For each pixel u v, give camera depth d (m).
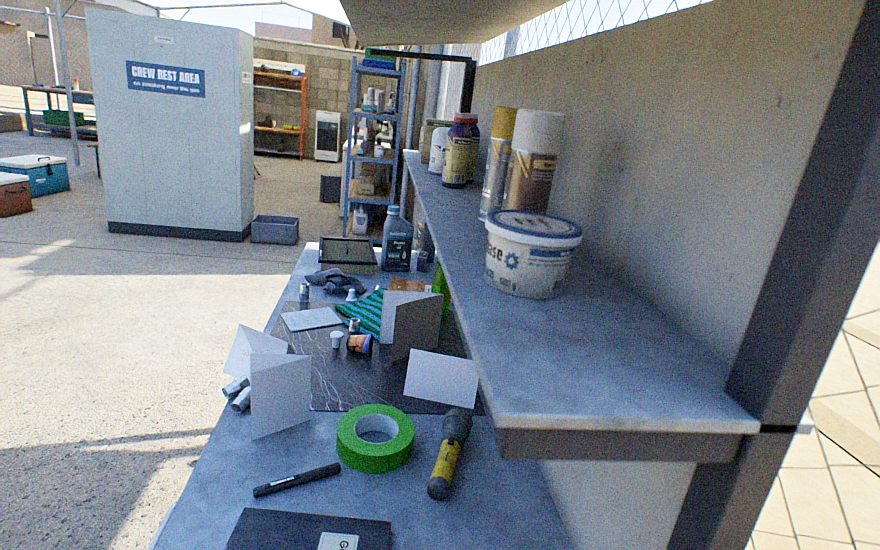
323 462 0.800
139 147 3.975
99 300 2.995
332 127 9.215
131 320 2.810
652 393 0.367
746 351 0.364
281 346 0.968
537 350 0.412
